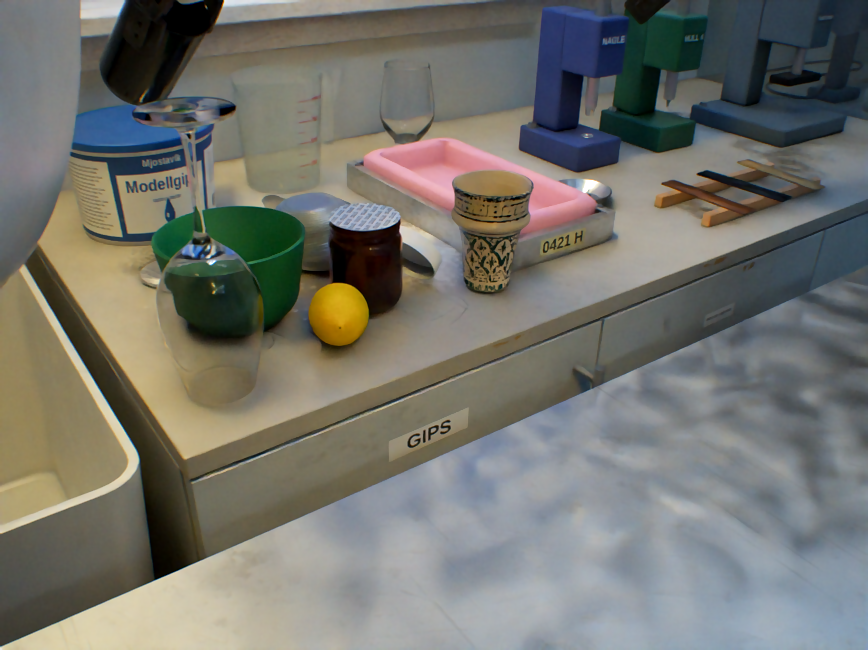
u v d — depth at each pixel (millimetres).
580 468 537
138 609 425
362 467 680
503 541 477
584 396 612
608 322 812
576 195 909
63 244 875
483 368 722
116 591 608
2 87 79
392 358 685
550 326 755
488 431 767
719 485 525
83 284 792
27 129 86
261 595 436
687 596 442
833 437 573
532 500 509
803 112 1356
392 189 960
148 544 630
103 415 637
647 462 544
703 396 616
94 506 557
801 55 1282
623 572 457
